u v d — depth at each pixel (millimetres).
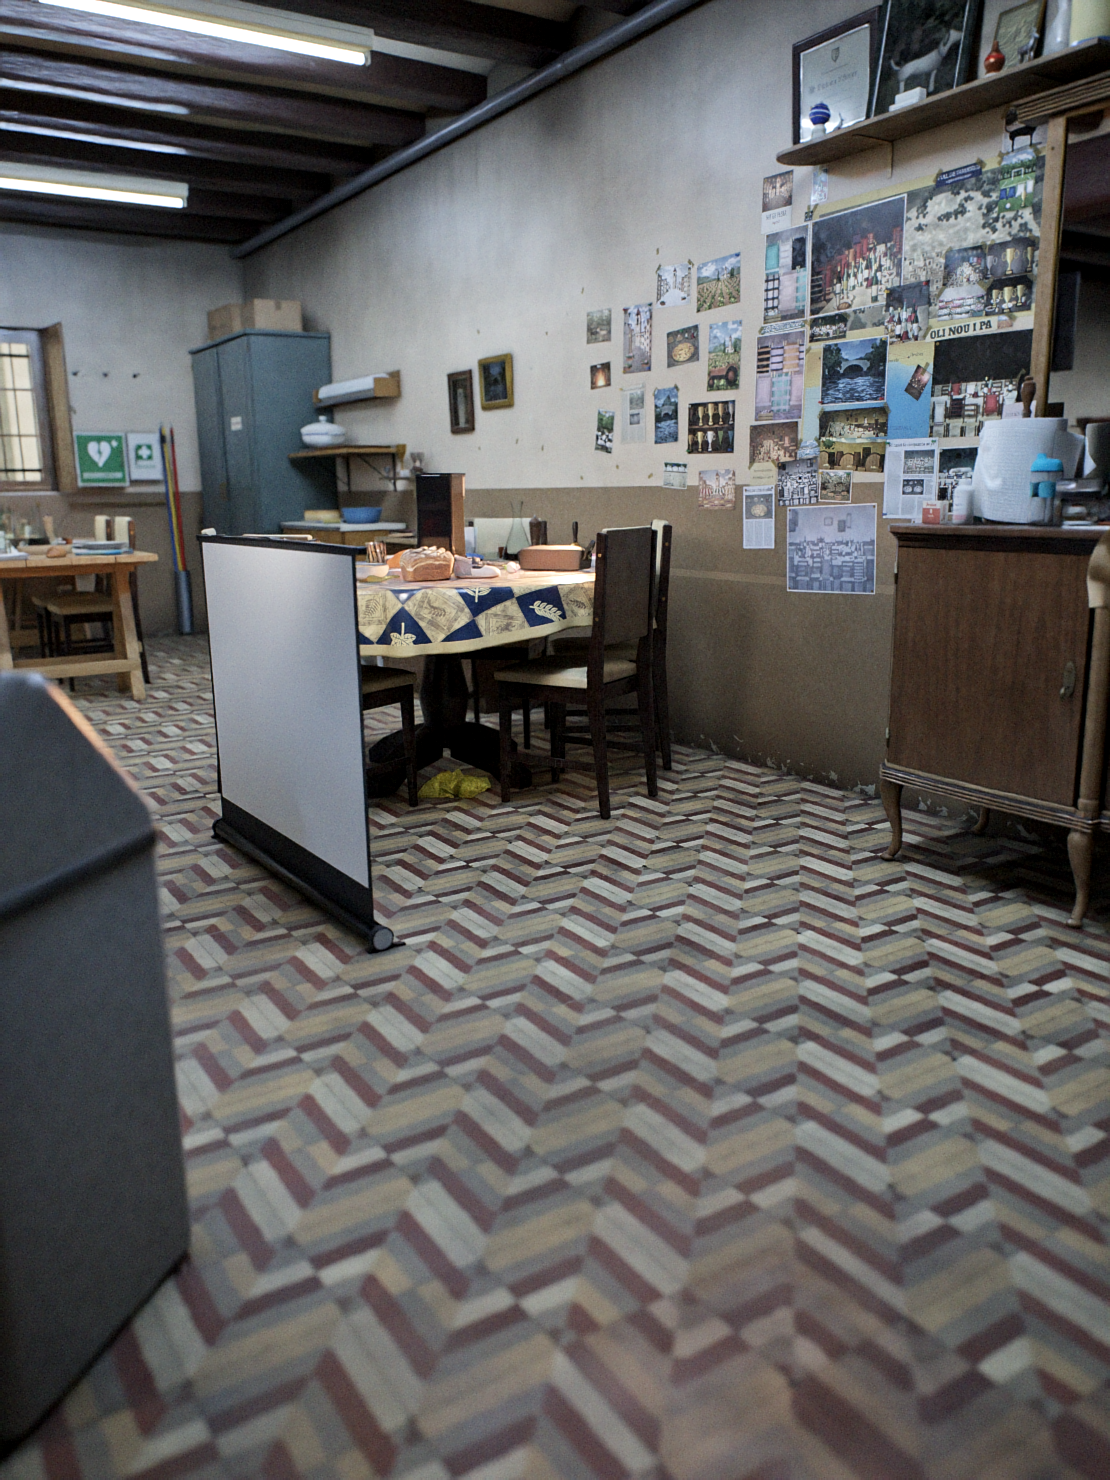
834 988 2393
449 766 4365
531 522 4622
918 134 3367
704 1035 2199
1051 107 2903
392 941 2633
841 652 3888
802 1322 1442
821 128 3451
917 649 2974
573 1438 1272
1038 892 2933
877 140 3418
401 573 3965
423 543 3873
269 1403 1327
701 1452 1251
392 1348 1410
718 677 4446
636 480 4722
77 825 1313
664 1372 1365
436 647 3396
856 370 3673
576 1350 1401
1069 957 2531
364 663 6480
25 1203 1254
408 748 3759
